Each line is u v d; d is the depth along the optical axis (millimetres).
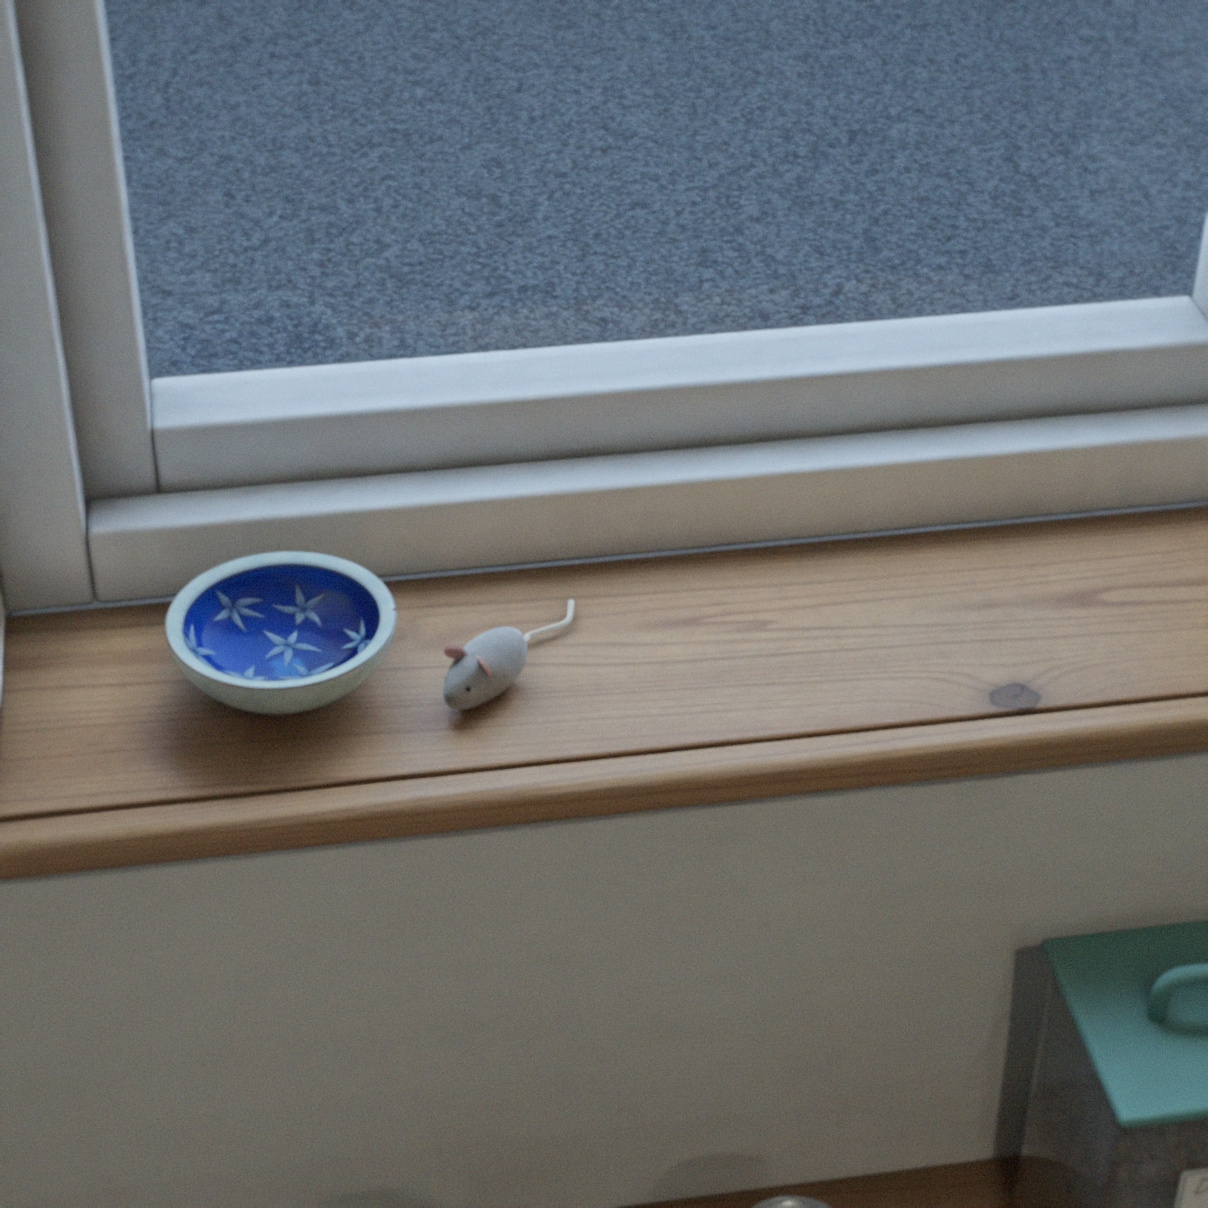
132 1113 1361
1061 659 1331
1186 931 1358
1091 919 1400
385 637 1265
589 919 1333
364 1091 1382
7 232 1222
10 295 1243
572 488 1373
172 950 1294
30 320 1253
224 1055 1347
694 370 1399
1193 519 1441
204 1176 1401
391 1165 1422
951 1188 1489
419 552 1379
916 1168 1501
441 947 1326
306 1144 1399
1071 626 1356
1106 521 1439
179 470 1364
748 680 1314
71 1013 1309
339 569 1315
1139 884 1389
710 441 1413
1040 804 1339
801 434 1421
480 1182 1444
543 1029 1377
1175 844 1375
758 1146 1467
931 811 1328
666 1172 1467
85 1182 1387
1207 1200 1300
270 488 1370
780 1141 1468
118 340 1310
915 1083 1457
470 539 1379
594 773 1252
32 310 1250
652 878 1323
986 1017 1434
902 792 1316
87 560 1346
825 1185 1490
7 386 1273
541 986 1357
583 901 1324
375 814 1231
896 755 1269
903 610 1366
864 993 1404
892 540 1421
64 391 1283
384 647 1261
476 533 1378
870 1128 1475
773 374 1397
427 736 1274
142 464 1358
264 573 1321
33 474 1307
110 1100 1352
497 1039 1375
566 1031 1381
